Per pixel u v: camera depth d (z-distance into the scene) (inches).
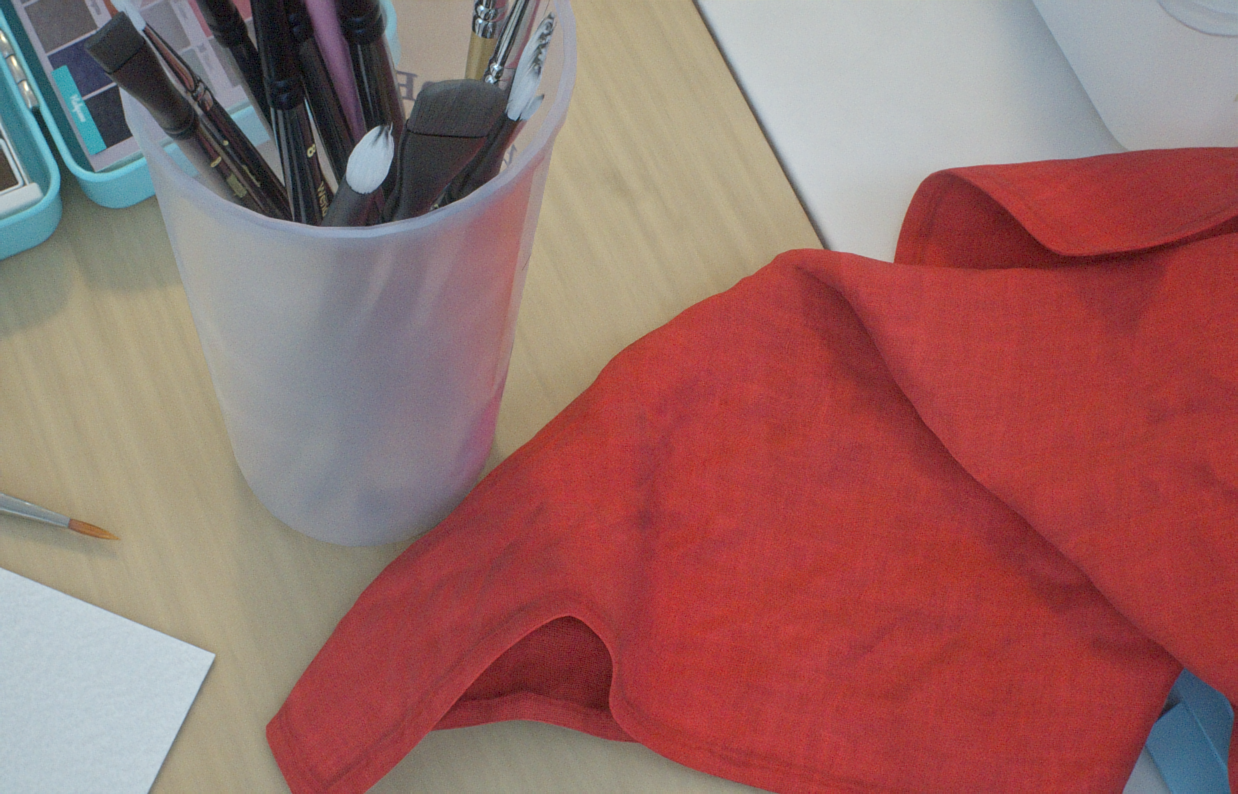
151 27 20.49
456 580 24.06
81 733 24.32
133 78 18.72
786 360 26.24
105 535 25.12
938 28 28.31
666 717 24.55
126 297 26.41
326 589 25.14
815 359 26.28
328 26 22.16
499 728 24.61
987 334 25.82
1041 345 25.65
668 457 25.59
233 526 25.38
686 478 25.65
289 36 21.75
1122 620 24.43
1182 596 23.60
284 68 21.84
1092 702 24.21
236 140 22.08
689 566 25.29
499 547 24.06
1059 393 25.34
